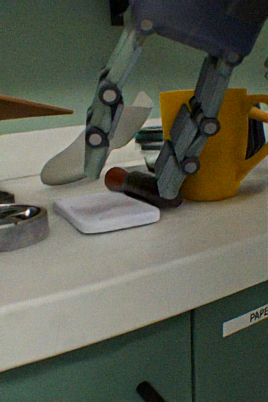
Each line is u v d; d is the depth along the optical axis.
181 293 0.282
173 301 0.279
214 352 0.324
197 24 0.268
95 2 0.722
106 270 0.269
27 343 0.232
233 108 0.403
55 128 0.717
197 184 0.426
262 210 0.381
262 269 0.318
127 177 0.447
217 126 0.312
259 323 0.345
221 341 0.325
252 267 0.312
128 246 0.312
